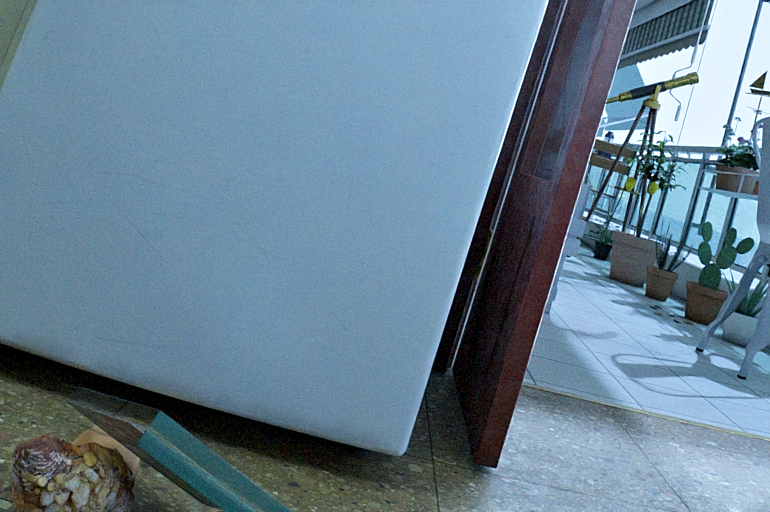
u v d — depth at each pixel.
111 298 0.912
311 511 0.838
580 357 2.138
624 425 1.587
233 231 0.961
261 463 0.915
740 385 2.388
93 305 0.906
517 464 1.190
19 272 0.889
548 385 1.735
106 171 0.933
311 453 0.993
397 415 0.974
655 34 7.717
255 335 0.948
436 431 1.228
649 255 4.553
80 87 0.940
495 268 1.480
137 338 0.913
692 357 2.660
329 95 1.015
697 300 3.678
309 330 0.965
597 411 1.636
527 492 1.090
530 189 1.426
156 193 0.944
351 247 0.993
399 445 0.969
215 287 0.945
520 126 1.696
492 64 1.074
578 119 1.236
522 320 1.168
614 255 4.591
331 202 0.995
